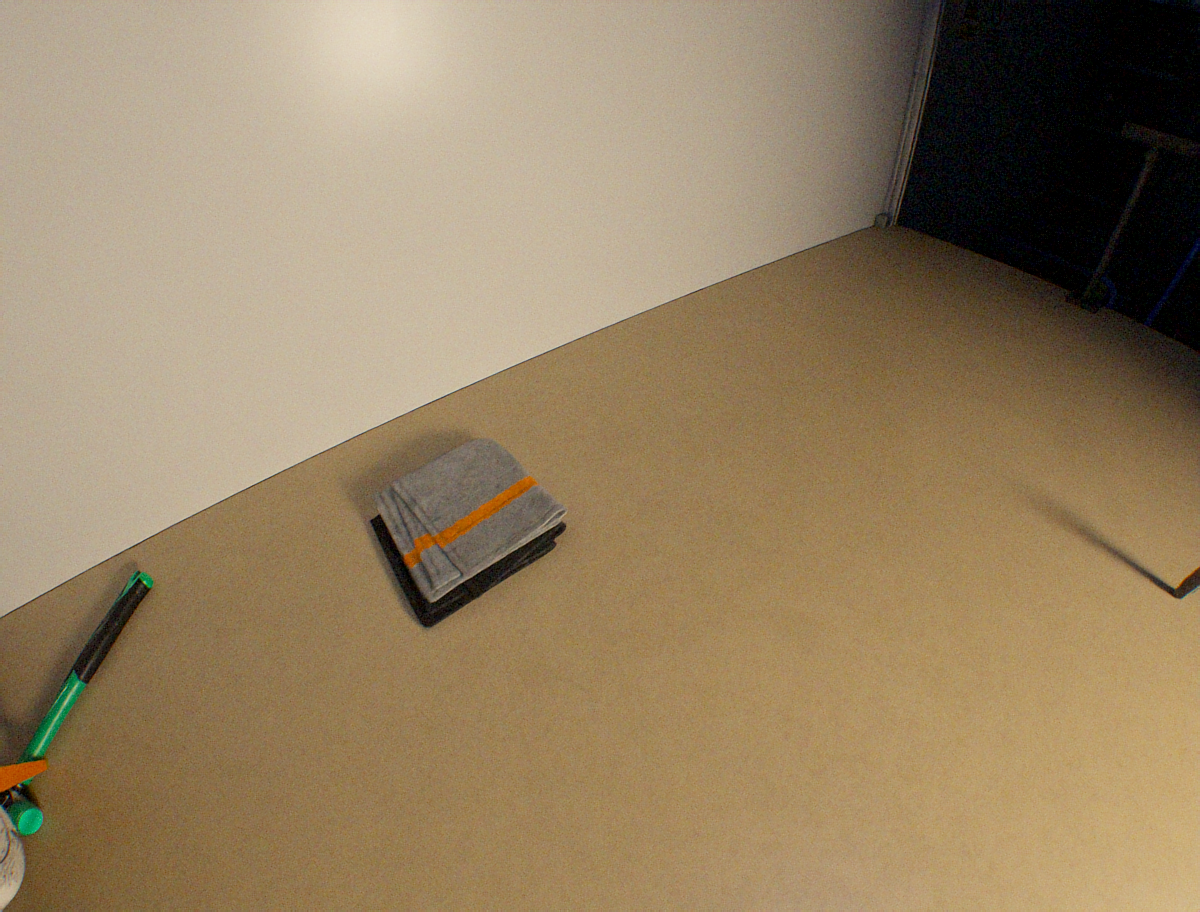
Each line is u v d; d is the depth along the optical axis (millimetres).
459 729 349
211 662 394
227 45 318
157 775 319
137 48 280
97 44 261
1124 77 2262
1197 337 1442
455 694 369
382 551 476
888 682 345
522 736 344
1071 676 321
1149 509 421
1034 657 339
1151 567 374
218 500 542
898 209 1001
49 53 244
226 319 445
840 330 706
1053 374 600
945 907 234
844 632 379
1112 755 273
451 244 542
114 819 291
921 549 427
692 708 349
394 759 334
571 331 719
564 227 613
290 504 532
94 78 273
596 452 555
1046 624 356
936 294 778
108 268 355
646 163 622
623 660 381
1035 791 270
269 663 393
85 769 317
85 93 275
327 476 561
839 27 651
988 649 350
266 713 360
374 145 436
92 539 465
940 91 1363
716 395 612
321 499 534
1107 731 286
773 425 565
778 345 685
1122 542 399
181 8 282
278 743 342
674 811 300
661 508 490
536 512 465
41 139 272
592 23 473
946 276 829
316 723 355
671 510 487
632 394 626
